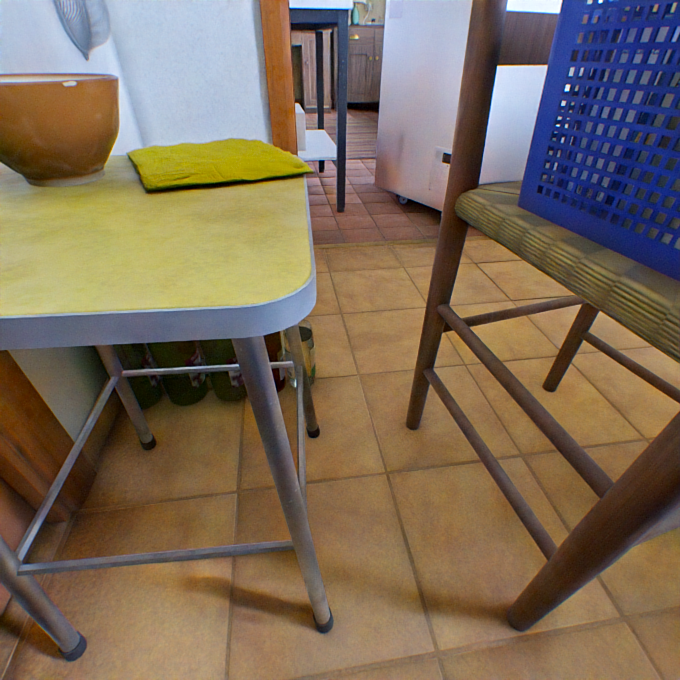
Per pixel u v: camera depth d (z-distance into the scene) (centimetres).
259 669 45.1
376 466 67.2
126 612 49.6
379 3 418.2
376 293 115.0
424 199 160.2
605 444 71.3
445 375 86.1
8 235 22.8
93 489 63.4
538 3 114.2
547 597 40.5
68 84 25.8
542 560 54.9
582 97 30.4
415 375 65.3
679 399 58.5
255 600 50.7
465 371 87.2
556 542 57.0
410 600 50.9
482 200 41.8
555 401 79.9
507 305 110.0
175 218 25.2
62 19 69.4
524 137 143.6
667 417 76.6
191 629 48.2
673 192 25.9
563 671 45.1
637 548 56.4
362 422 75.1
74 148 28.6
